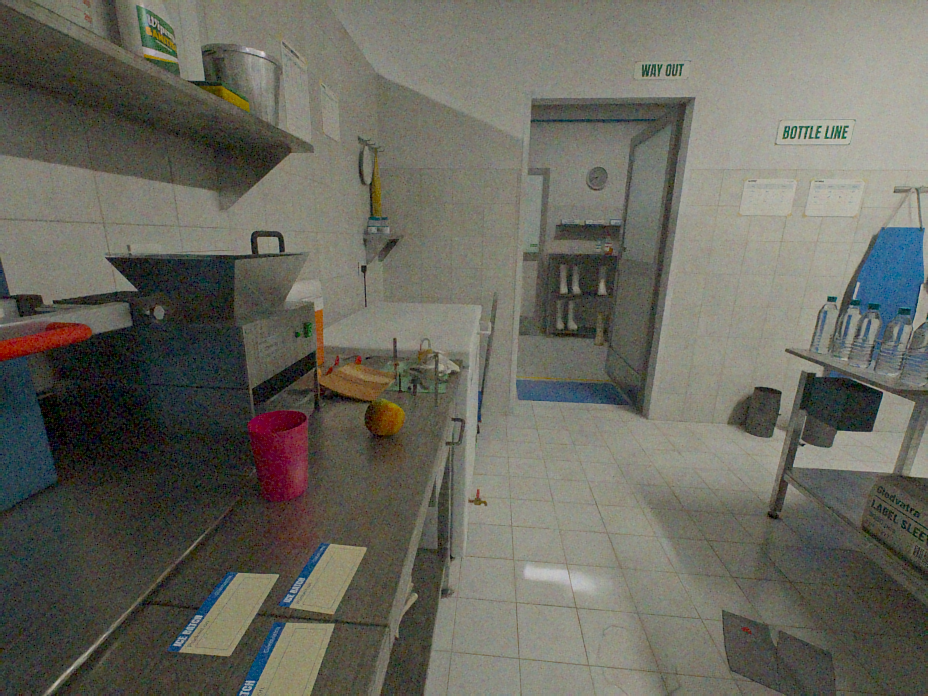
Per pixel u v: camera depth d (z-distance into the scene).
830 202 2.570
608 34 2.452
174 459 0.698
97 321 0.459
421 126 2.668
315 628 0.408
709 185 2.608
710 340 2.852
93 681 0.358
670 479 2.278
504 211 2.755
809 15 2.344
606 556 1.713
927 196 2.519
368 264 2.593
